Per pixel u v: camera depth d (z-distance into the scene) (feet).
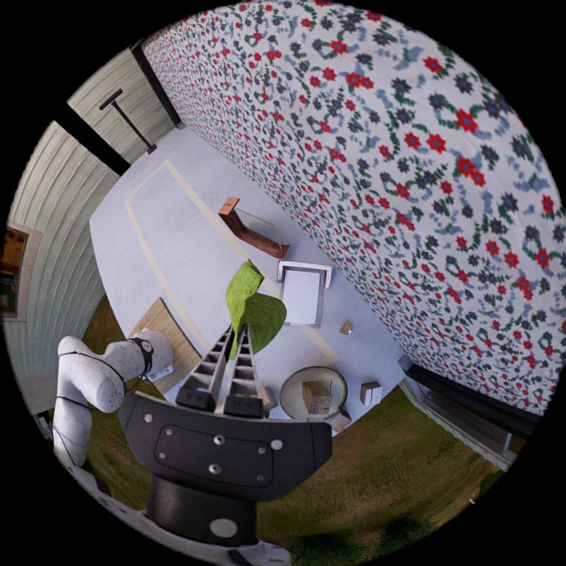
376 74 0.227
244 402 0.327
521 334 0.273
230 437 0.243
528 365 0.215
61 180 0.999
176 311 1.888
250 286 0.532
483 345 0.550
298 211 1.644
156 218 1.996
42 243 1.205
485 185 0.239
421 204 0.531
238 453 0.216
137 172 2.099
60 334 2.779
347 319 1.857
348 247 1.354
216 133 1.554
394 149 0.448
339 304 1.872
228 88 0.700
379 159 0.541
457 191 0.351
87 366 0.639
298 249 1.925
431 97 0.178
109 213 2.046
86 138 0.937
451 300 0.681
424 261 0.725
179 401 0.300
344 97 0.393
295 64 0.342
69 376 0.529
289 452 0.226
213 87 0.755
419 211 0.564
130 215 2.018
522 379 0.246
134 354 1.239
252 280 0.535
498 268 0.336
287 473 0.190
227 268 1.919
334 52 0.216
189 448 0.204
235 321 0.536
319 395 1.344
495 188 0.210
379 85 0.261
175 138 2.141
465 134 0.187
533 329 0.199
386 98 0.291
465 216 0.380
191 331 1.867
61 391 0.396
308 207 1.411
